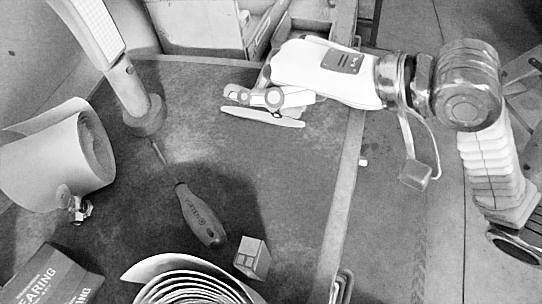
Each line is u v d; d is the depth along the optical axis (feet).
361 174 4.793
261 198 1.141
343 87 0.889
